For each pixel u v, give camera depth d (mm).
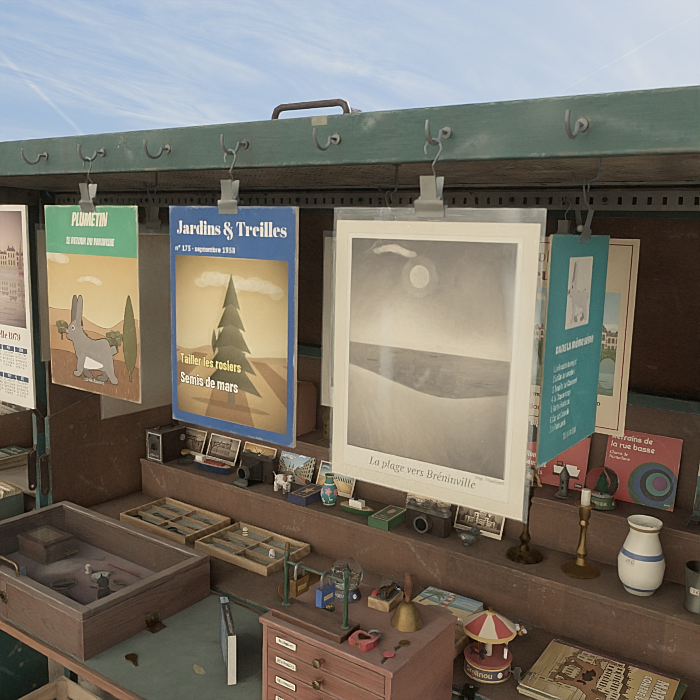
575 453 2024
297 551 2145
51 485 2379
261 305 894
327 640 1408
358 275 810
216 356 949
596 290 986
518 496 731
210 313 946
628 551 1707
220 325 938
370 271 801
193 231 947
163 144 1002
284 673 1475
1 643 2406
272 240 873
